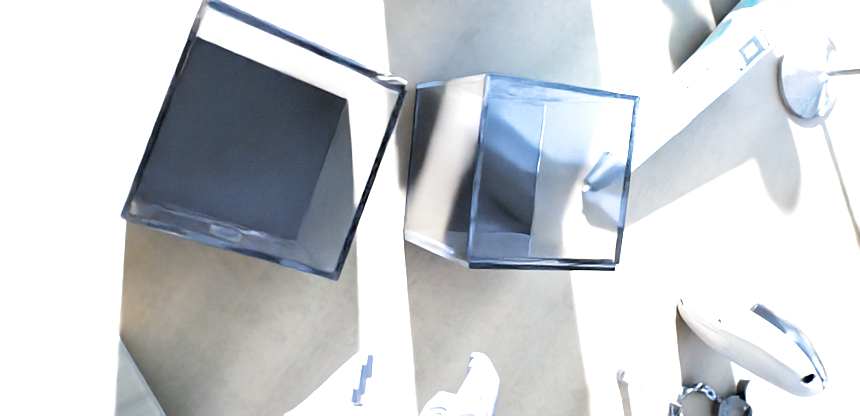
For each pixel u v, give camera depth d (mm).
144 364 287
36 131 260
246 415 308
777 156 432
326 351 320
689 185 403
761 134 424
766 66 419
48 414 262
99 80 268
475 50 335
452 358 349
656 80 384
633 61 376
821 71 420
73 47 262
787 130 433
